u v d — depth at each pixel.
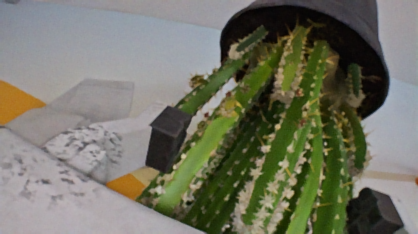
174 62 0.507
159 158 0.074
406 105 0.604
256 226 0.059
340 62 0.107
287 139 0.072
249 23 0.121
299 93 0.080
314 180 0.078
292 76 0.079
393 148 0.502
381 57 0.086
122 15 0.561
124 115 0.414
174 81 0.480
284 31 0.113
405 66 0.612
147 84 0.463
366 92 0.114
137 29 0.543
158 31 0.552
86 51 0.479
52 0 0.539
